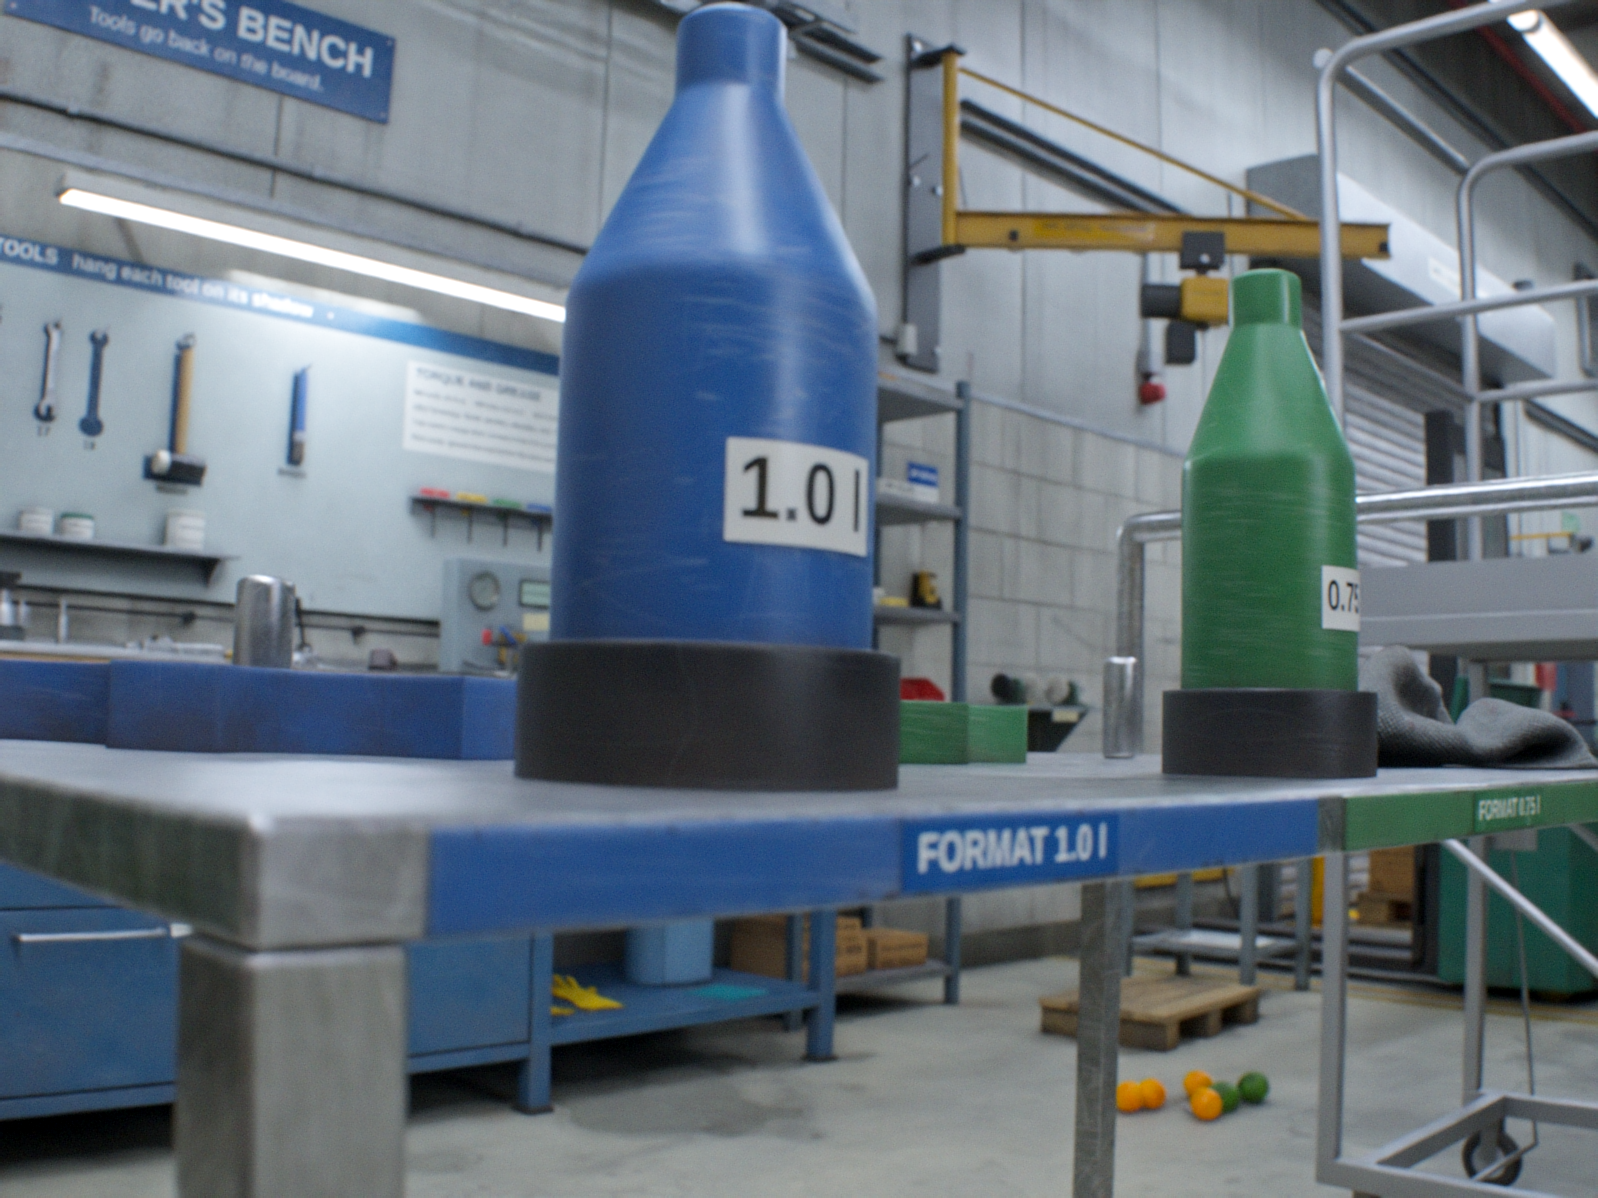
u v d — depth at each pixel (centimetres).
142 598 327.6
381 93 375.4
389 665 324.9
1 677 53.9
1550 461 999.1
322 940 21.8
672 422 37.6
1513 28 964.2
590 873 25.1
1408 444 803.5
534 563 401.5
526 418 401.8
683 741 36.0
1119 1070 363.9
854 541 39.2
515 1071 346.9
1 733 53.7
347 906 22.0
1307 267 702.7
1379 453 778.0
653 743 36.0
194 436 335.8
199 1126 21.7
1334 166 235.8
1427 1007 447.2
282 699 53.6
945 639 523.3
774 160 40.2
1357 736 59.7
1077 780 50.9
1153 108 642.4
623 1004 344.7
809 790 36.6
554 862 24.6
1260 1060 374.5
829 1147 291.2
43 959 240.5
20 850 28.9
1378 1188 214.8
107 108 324.9
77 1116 281.4
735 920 436.0
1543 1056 371.4
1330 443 61.4
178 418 329.4
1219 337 670.7
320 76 363.1
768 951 422.6
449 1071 343.4
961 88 546.2
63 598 314.8
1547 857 449.0
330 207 365.0
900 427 512.0
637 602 37.3
